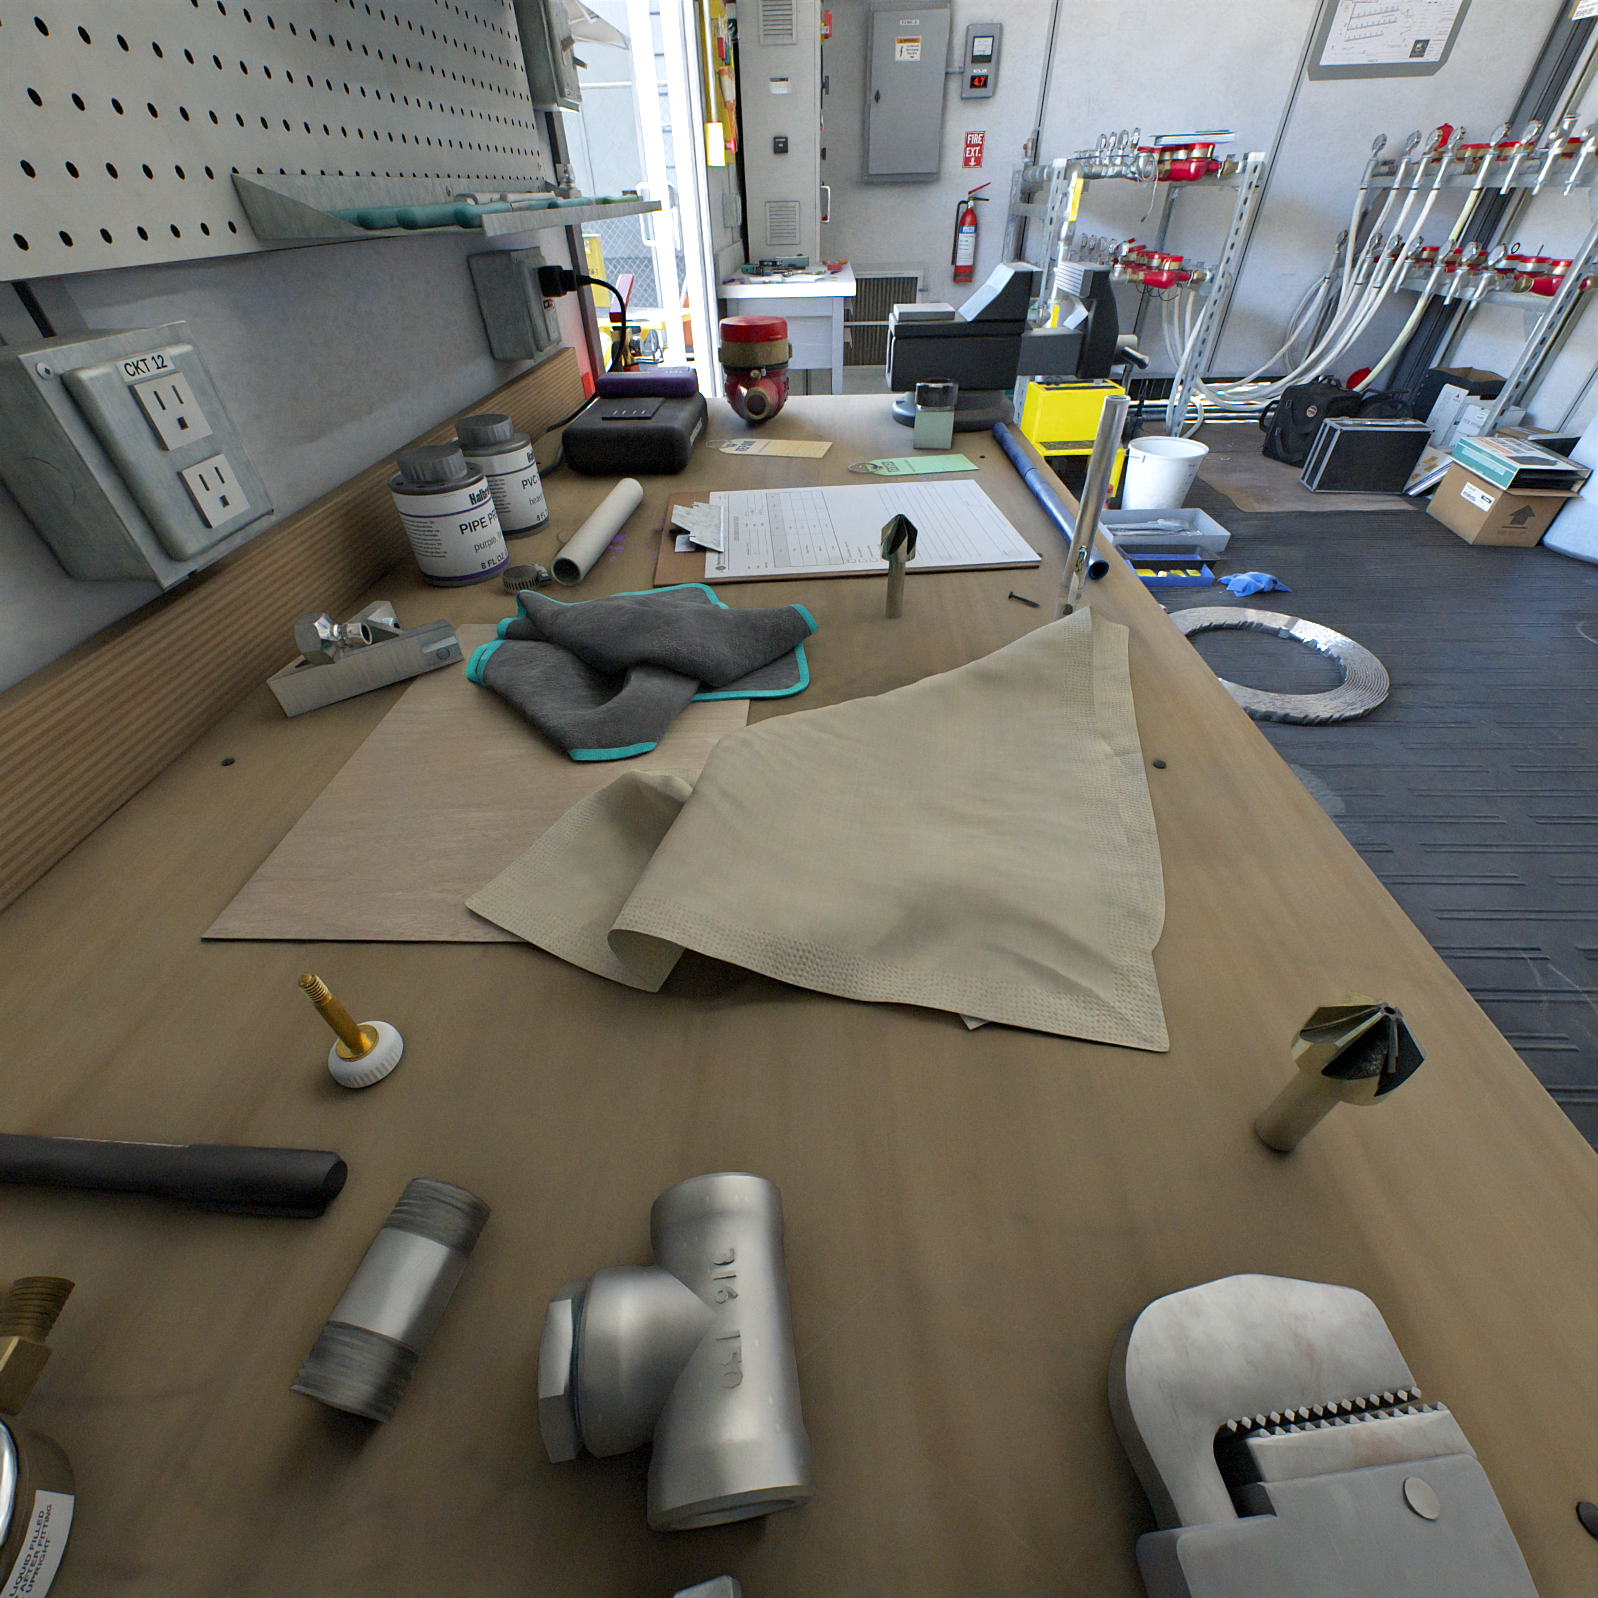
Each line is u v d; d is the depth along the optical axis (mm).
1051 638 442
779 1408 163
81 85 351
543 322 838
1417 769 1781
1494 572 2635
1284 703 1956
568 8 5429
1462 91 3491
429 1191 205
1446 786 1729
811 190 3118
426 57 653
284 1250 218
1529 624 2331
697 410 856
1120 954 289
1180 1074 254
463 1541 170
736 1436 155
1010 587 561
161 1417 188
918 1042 266
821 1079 255
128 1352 199
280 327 513
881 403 1041
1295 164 3682
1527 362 2844
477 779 388
